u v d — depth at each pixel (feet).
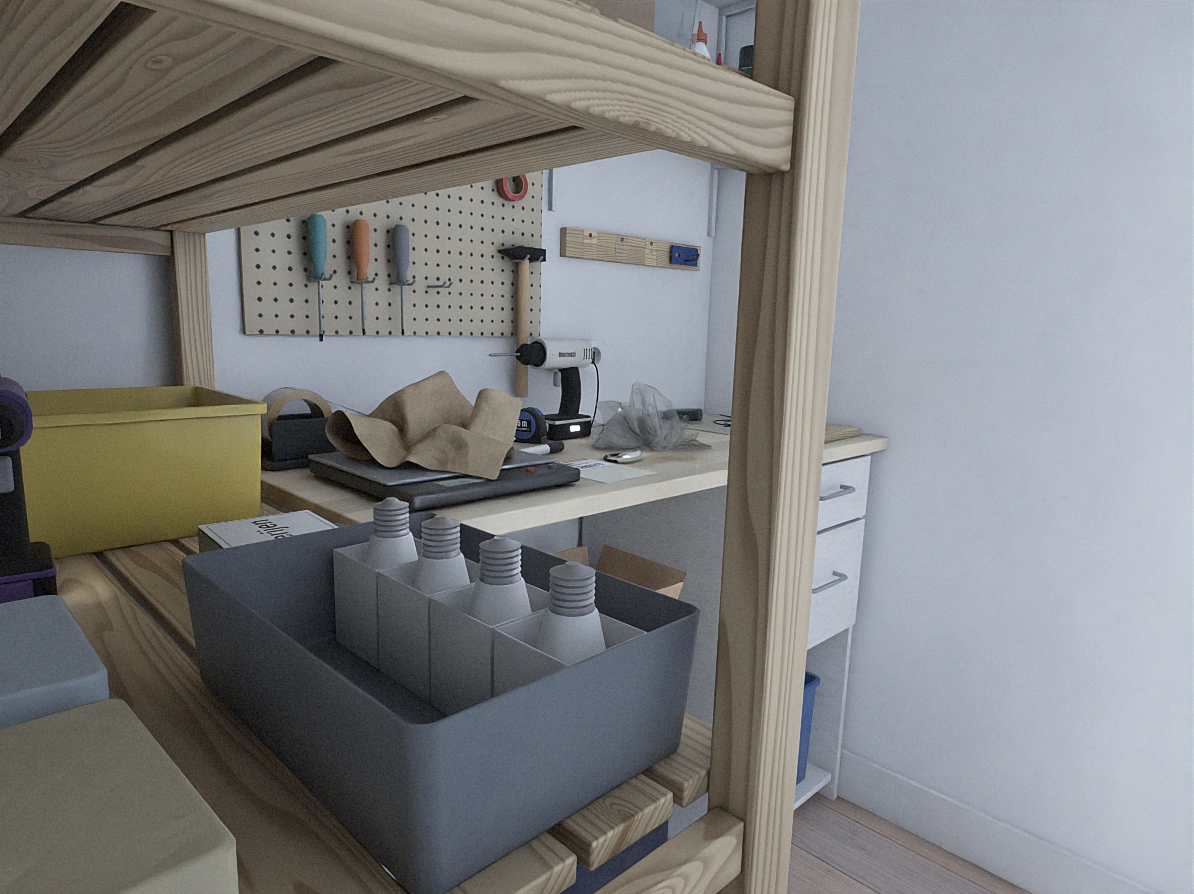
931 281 5.145
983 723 5.195
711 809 1.405
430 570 1.668
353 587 1.814
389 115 1.335
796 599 1.344
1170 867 4.495
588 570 1.403
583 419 4.980
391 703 1.617
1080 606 4.697
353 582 1.811
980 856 5.258
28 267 3.195
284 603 1.845
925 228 5.138
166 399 3.395
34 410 3.067
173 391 3.411
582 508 3.333
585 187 5.320
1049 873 4.944
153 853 0.857
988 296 4.897
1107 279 4.424
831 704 5.893
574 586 1.363
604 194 5.457
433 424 3.820
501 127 1.396
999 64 4.715
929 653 5.419
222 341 3.780
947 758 5.402
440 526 1.670
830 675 5.873
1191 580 4.282
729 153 1.065
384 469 3.288
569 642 1.365
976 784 5.272
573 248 5.233
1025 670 4.966
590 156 1.621
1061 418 4.667
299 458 3.769
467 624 1.482
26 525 2.139
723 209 6.298
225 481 2.837
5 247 3.133
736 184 6.182
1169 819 4.475
